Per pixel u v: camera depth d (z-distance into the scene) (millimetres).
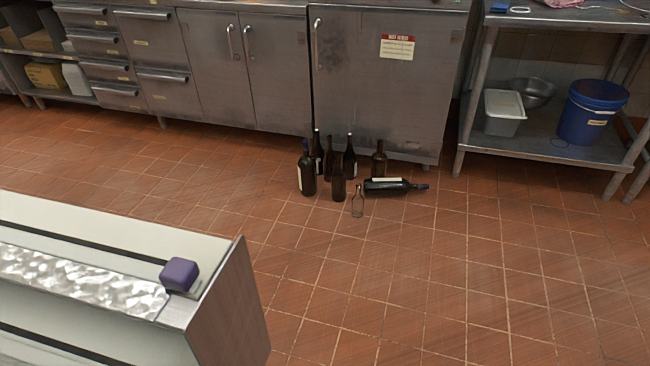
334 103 2009
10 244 427
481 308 1544
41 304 463
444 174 2200
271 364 1400
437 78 1764
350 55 1817
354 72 1866
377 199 2059
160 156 2433
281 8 1818
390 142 2060
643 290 1587
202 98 2313
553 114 2209
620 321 1486
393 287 1634
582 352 1400
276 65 2020
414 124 1949
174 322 346
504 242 1804
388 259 1748
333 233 1883
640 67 2151
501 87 2441
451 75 1737
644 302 1544
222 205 2063
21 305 463
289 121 2228
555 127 2105
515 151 1950
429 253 1767
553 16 1546
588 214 1923
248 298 465
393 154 2108
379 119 1991
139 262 406
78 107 2972
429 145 2000
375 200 2054
